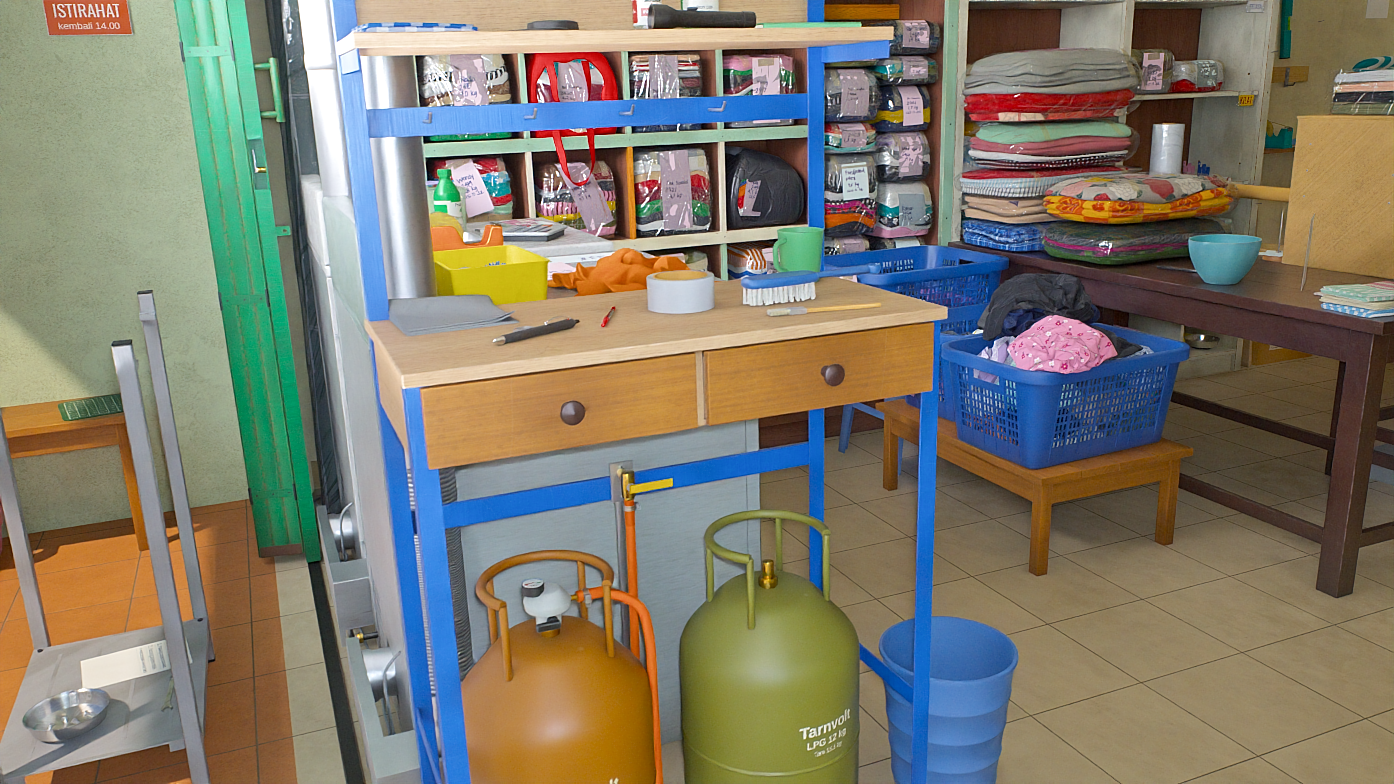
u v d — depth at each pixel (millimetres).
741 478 2070
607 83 3409
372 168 1525
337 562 2648
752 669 1656
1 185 3163
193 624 2510
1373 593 2719
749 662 1662
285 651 2617
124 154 3266
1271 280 2997
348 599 2553
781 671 1651
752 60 3578
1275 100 5018
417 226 1623
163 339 3430
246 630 2729
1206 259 2928
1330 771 2034
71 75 3165
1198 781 2018
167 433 2418
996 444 2925
